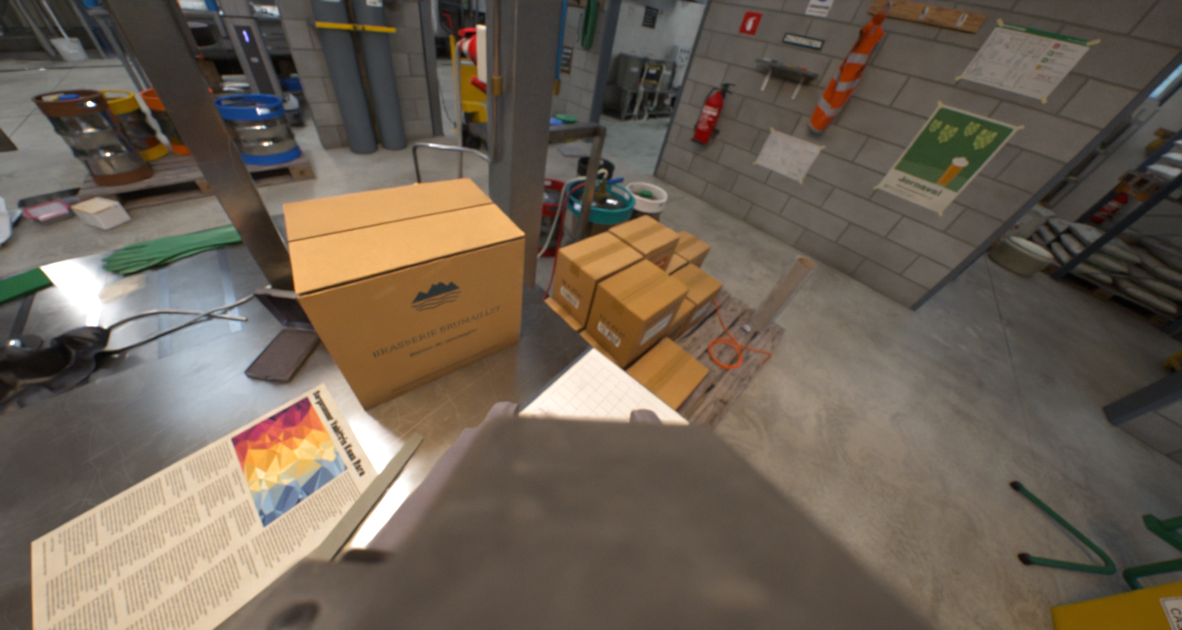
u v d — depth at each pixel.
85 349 0.605
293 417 0.438
